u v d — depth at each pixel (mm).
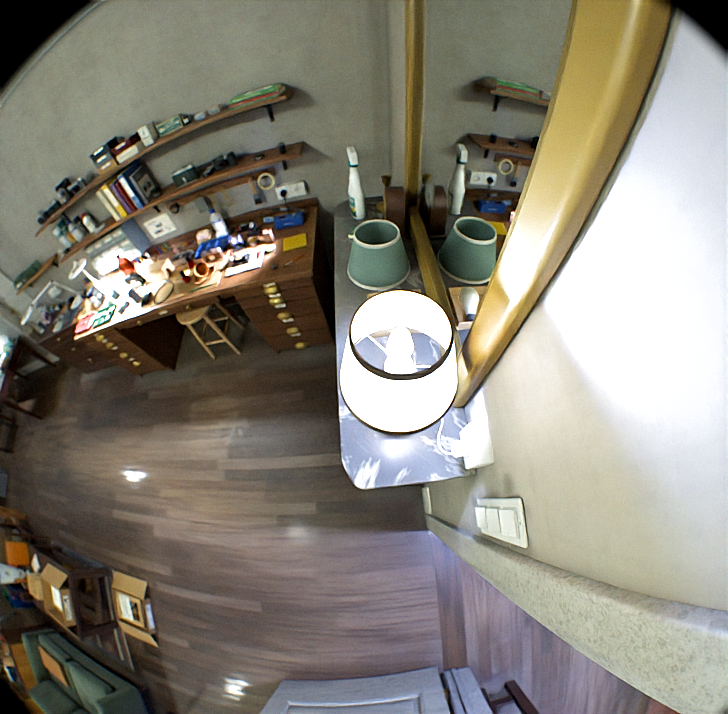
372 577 1356
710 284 79
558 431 275
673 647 60
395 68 631
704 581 67
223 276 1232
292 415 1752
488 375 480
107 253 1150
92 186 699
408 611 1263
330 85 786
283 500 1543
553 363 276
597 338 199
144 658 971
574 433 245
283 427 1722
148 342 1614
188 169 916
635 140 90
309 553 1417
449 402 419
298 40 543
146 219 1186
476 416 568
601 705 706
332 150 1126
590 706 732
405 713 714
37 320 1559
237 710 892
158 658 1000
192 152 926
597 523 198
